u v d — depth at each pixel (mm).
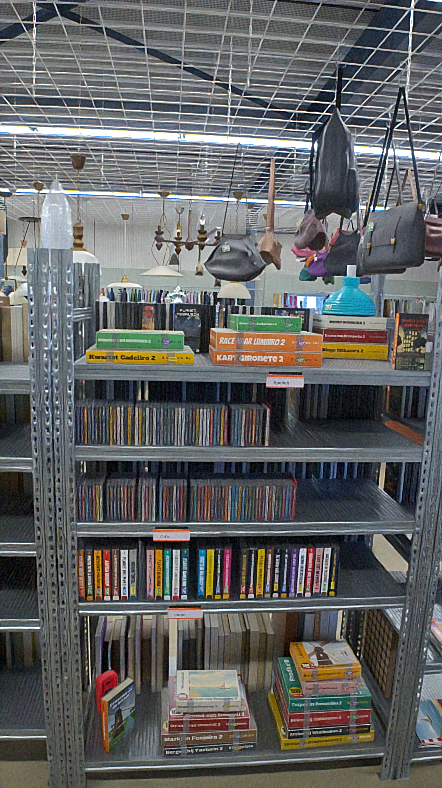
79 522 1698
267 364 1683
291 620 2169
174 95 5640
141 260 10675
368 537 2456
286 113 5650
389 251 2136
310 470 2201
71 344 1580
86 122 5168
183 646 2281
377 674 2368
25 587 1934
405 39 3362
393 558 3870
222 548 1771
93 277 2097
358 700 1941
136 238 10588
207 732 1905
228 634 2201
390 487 2316
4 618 1733
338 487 2115
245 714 1926
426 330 1734
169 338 1670
